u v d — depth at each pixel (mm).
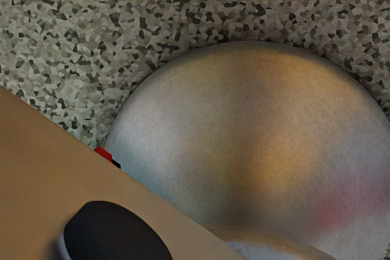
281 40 156
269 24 155
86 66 162
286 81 147
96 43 161
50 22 160
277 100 146
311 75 149
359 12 153
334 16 154
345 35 155
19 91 166
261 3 154
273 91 146
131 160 154
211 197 135
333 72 150
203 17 156
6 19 161
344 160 146
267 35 156
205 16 156
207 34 157
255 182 136
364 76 157
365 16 153
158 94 153
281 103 146
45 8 159
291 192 137
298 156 142
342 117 148
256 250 91
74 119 167
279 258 91
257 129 143
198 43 158
